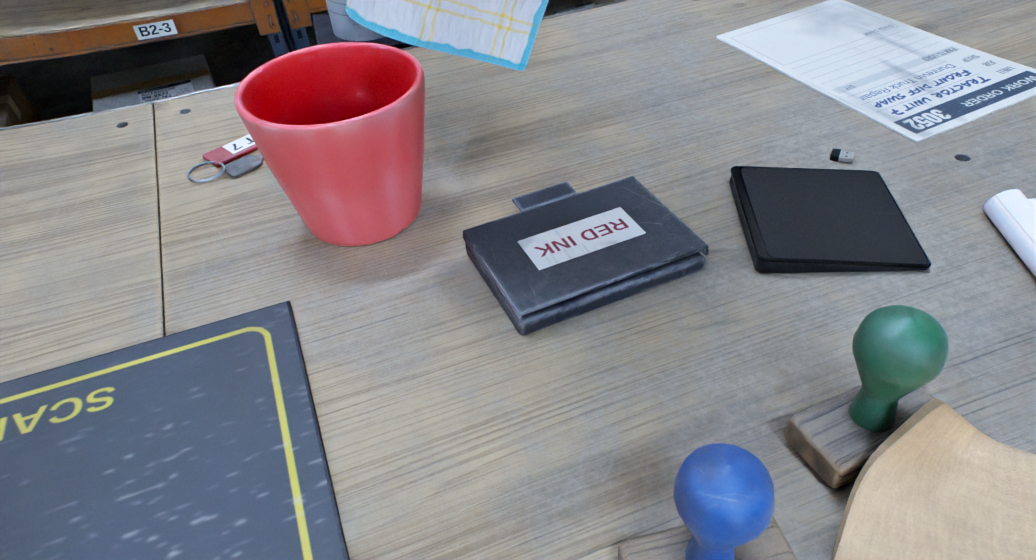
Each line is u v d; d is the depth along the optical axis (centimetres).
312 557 31.0
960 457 31.7
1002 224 43.5
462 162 53.9
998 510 30.6
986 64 58.9
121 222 50.7
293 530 32.0
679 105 58.0
